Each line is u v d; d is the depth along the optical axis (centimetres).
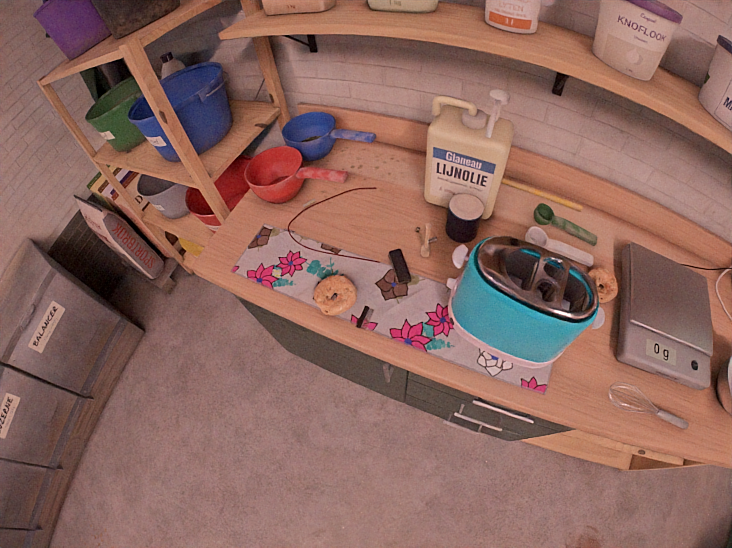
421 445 134.3
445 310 69.4
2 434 78.7
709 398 49.4
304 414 145.4
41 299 99.4
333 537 115.4
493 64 63.9
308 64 84.7
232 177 131.5
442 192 77.8
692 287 58.4
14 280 101.2
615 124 59.4
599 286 68.4
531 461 124.1
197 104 75.4
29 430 94.9
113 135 90.7
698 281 58.9
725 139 29.6
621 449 81.6
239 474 131.5
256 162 87.8
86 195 150.6
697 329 53.0
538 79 61.5
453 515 116.5
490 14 43.8
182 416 146.6
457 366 63.3
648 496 102.0
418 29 44.8
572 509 108.7
